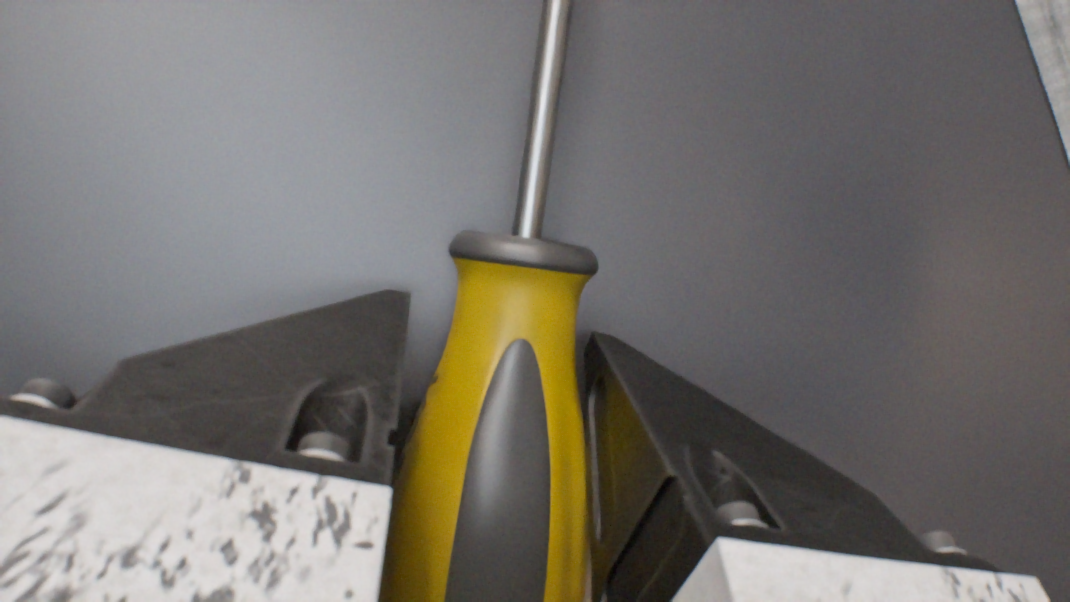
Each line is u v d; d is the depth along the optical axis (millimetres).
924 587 79
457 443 119
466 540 115
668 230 155
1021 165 168
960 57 164
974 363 169
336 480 70
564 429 124
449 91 146
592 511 117
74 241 137
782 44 157
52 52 134
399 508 123
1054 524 176
